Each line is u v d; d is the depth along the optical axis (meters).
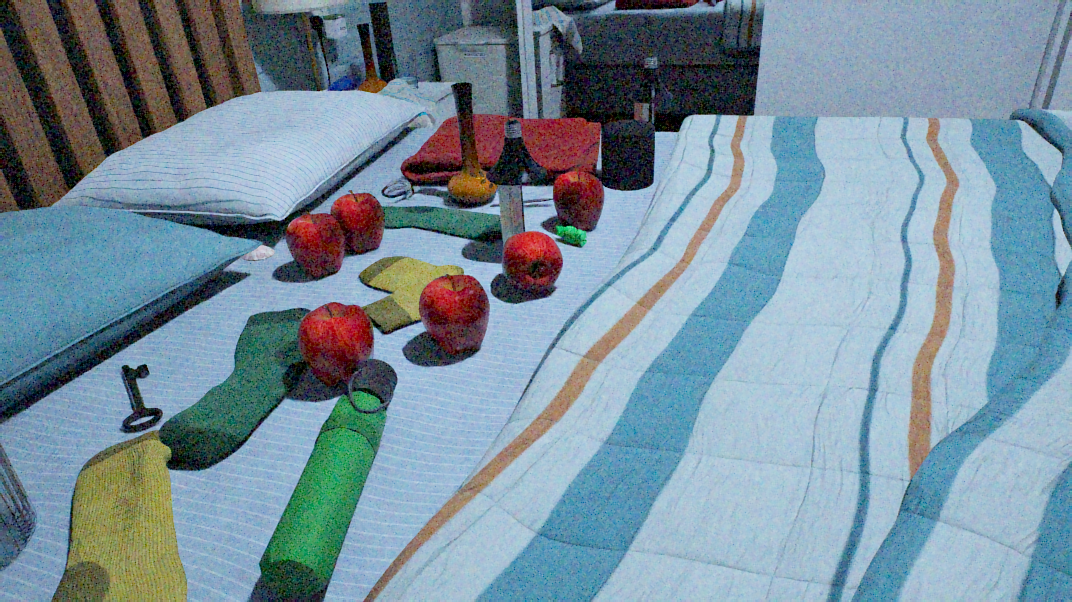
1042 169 1.033
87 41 1.233
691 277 0.789
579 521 0.493
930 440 0.545
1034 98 2.012
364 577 0.499
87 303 0.736
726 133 1.285
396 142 1.481
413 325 0.806
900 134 1.216
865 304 0.729
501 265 0.929
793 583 0.439
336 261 0.921
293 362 0.736
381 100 1.401
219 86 1.552
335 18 1.909
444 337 0.716
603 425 0.579
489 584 0.444
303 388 0.709
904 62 2.076
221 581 0.504
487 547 0.463
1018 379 0.571
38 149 1.164
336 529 0.493
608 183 1.155
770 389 0.614
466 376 0.710
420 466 0.597
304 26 1.707
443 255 0.969
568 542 0.478
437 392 0.689
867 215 0.920
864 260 0.815
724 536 0.475
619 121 1.158
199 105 1.500
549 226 1.035
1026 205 0.923
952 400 0.585
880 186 1.014
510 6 2.889
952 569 0.417
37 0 1.140
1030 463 0.489
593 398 0.607
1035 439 0.509
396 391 0.694
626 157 1.115
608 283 0.747
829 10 2.064
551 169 1.159
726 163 1.143
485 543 0.464
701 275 0.789
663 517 0.493
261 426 0.659
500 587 0.444
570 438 0.557
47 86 1.171
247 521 0.554
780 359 0.652
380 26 1.889
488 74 2.599
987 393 0.590
